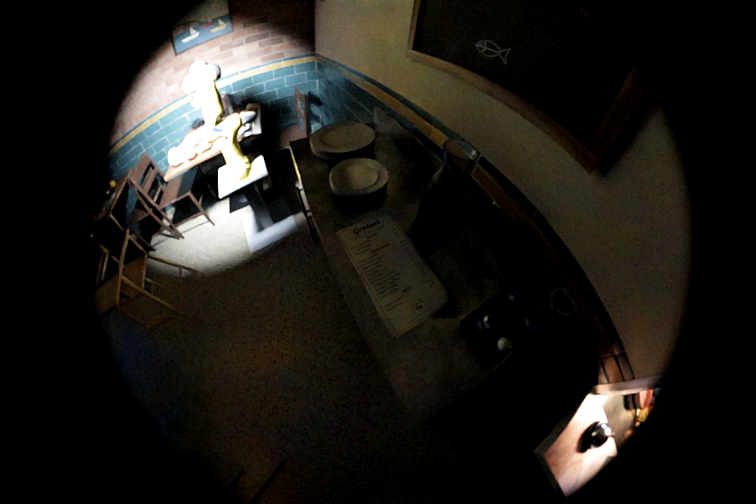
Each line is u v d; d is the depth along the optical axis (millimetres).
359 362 1125
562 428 242
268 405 883
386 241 533
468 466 755
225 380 898
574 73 176
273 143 1470
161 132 954
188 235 1415
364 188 575
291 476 631
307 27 1055
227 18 622
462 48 337
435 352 400
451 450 832
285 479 606
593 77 150
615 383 220
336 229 541
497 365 387
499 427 791
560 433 232
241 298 1224
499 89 316
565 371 380
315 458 742
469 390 356
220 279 1266
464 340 417
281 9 807
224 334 1064
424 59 439
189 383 795
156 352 809
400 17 425
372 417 944
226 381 896
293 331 1172
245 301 1219
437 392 353
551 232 365
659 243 142
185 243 1367
